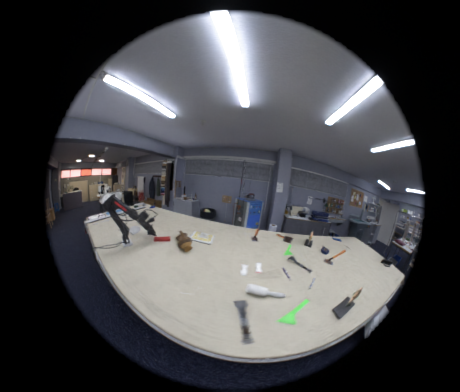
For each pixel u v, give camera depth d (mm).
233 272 586
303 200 2533
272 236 1147
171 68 290
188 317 241
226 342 153
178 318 220
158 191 3327
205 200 3074
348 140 796
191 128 1574
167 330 142
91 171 2180
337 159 1581
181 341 127
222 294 410
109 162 3390
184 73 392
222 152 2691
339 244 867
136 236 686
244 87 596
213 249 811
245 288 463
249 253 810
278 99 702
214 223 1358
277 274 571
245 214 2179
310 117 801
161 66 226
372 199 1794
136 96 442
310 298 330
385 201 1451
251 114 1090
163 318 190
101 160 2360
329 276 448
